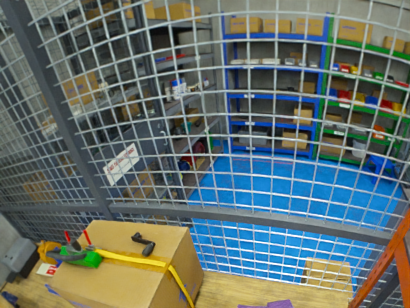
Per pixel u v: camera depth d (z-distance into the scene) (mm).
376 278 697
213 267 1915
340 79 2258
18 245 783
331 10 1600
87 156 514
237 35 1763
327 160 3067
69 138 435
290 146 3019
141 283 507
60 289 492
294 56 2072
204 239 2103
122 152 1028
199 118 2594
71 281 508
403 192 1050
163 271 527
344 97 2355
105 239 597
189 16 1320
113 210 674
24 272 800
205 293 794
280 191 2551
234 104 2938
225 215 623
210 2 1659
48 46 678
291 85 2570
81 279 512
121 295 487
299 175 2775
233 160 3011
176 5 1158
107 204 658
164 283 531
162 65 1265
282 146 3040
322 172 2844
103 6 691
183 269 627
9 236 886
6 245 874
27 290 780
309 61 2230
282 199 2460
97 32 775
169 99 1752
